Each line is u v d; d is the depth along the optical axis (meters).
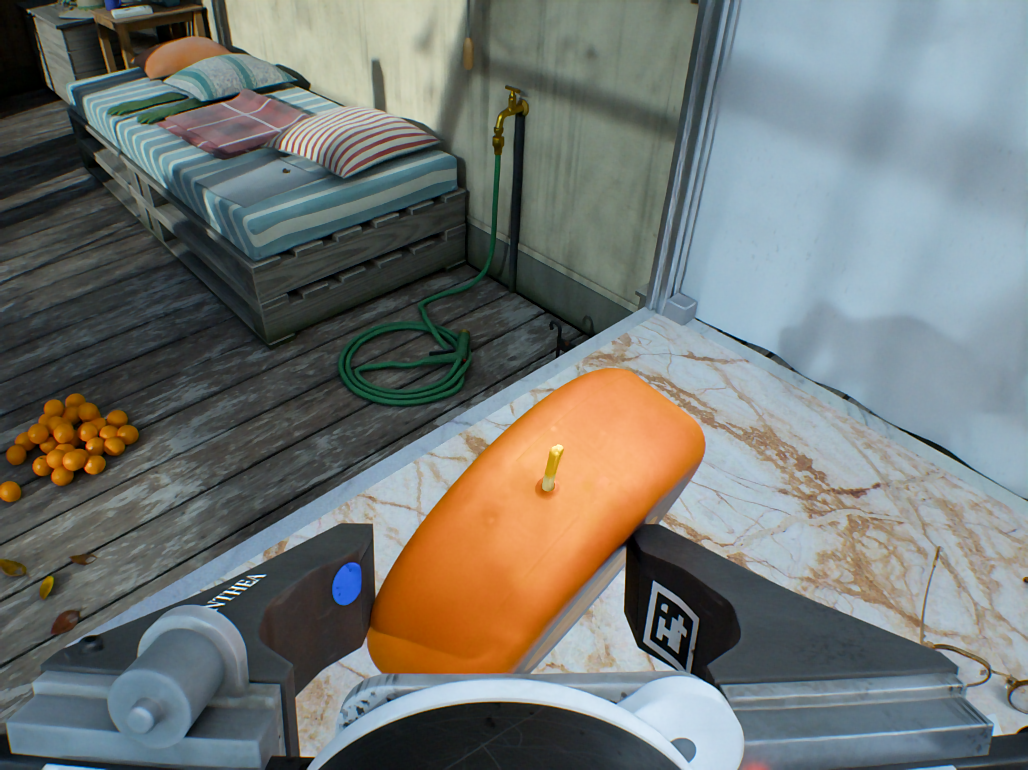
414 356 2.030
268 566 0.149
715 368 0.800
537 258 2.167
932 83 0.565
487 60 1.957
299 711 0.475
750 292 0.809
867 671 0.105
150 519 1.533
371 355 2.028
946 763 0.092
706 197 0.798
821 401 0.761
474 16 1.916
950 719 0.095
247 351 2.023
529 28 1.789
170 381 1.906
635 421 0.173
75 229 2.602
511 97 1.878
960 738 0.093
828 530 0.618
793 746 0.092
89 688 0.099
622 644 0.526
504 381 1.955
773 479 0.666
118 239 2.543
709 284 0.844
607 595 0.561
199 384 1.900
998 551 0.601
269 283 1.915
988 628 0.538
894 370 0.710
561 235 2.051
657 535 0.172
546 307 2.240
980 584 0.573
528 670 0.212
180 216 2.337
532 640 0.155
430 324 2.102
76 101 2.756
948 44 0.541
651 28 1.525
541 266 2.170
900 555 0.597
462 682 0.077
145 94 2.664
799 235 0.736
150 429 1.754
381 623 0.169
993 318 0.615
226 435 1.749
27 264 2.389
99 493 1.583
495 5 1.839
